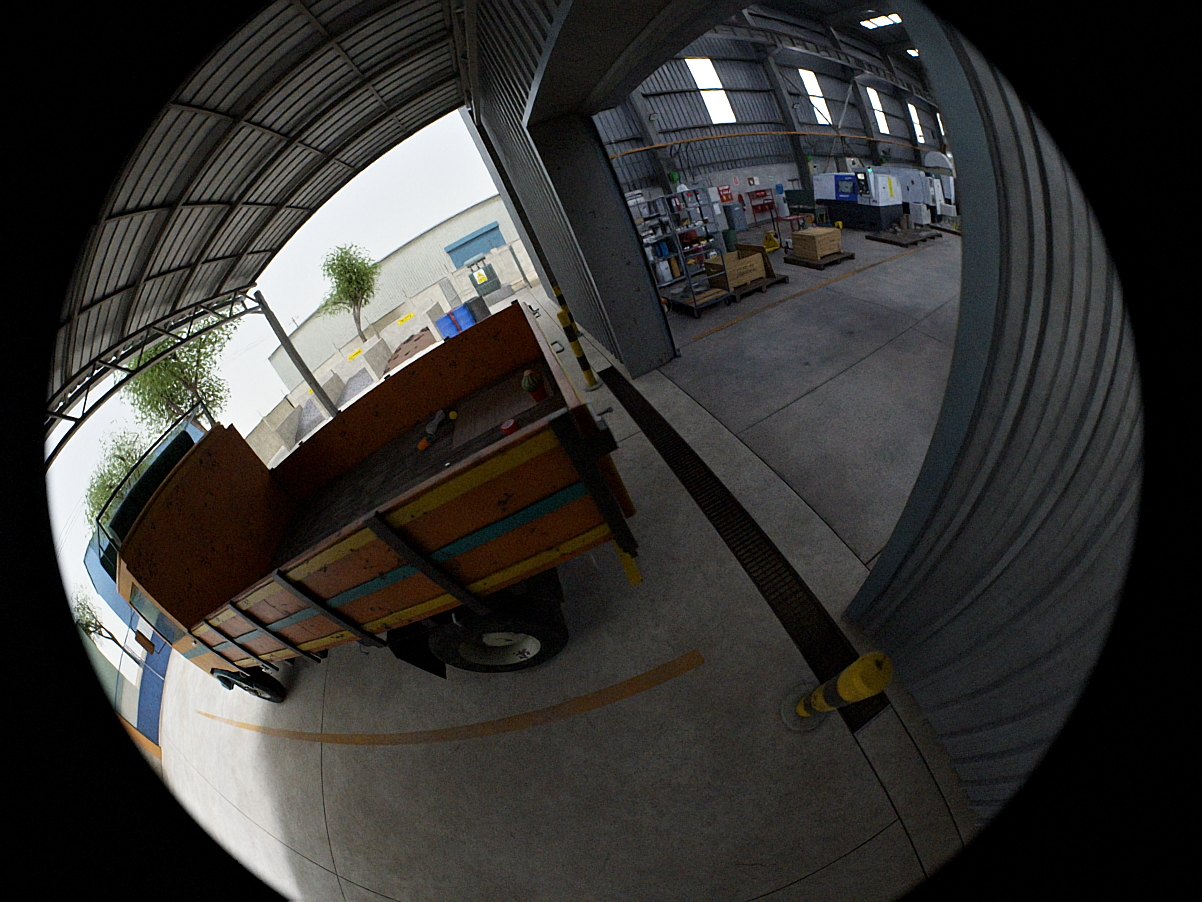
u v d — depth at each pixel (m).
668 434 2.955
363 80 1.351
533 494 0.997
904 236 4.700
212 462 1.739
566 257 3.913
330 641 1.141
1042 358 0.188
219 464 1.827
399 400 2.674
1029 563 0.259
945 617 0.567
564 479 0.999
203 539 1.381
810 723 0.967
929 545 0.660
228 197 1.305
